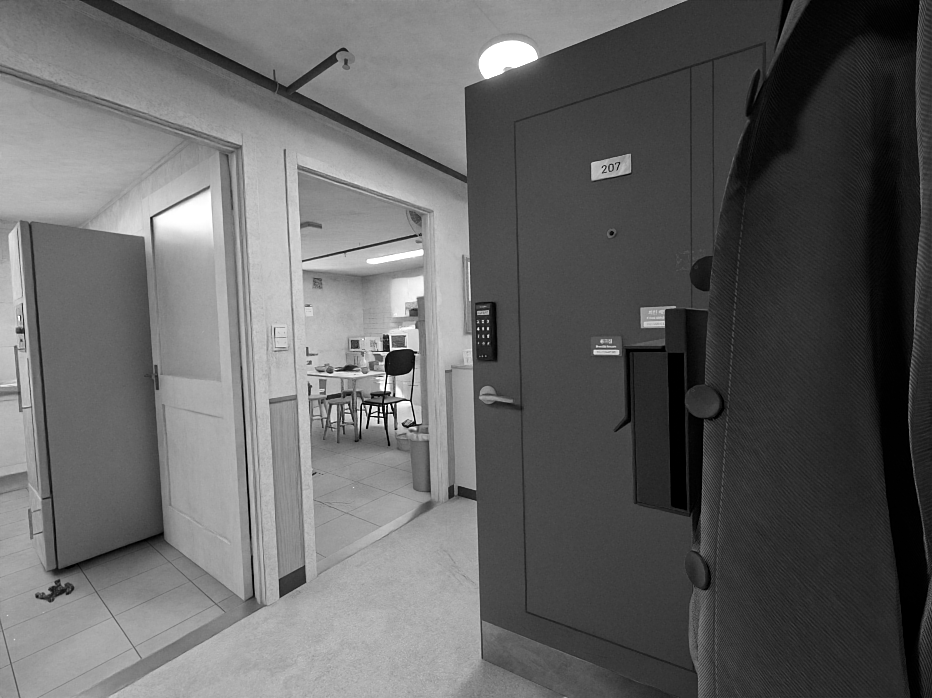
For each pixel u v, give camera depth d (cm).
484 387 138.8
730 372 23.4
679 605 111.8
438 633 160.6
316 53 157.6
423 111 201.6
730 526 22.6
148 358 239.7
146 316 238.9
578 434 123.7
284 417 187.1
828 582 18.8
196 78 157.6
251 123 174.8
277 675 143.1
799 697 19.5
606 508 120.6
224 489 191.7
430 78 175.4
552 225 124.3
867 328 19.4
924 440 17.8
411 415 575.6
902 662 17.7
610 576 121.1
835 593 18.7
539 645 134.2
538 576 133.2
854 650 18.2
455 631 161.4
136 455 235.2
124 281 230.5
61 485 209.8
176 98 152.2
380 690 135.9
